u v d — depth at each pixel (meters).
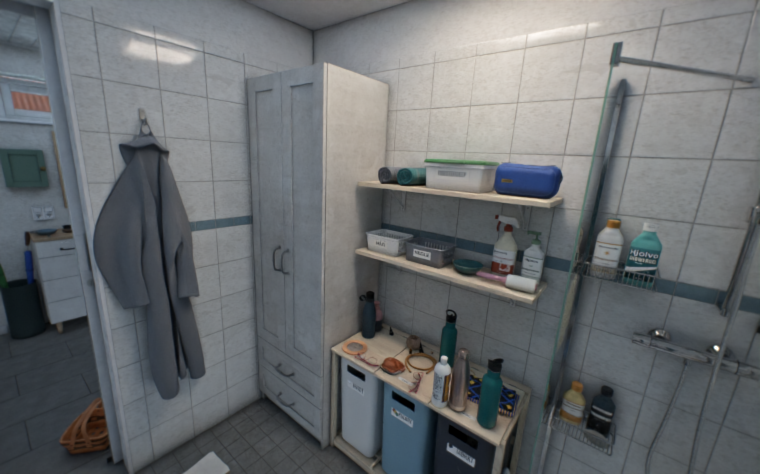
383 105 1.649
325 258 1.527
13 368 2.309
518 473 1.531
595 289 1.219
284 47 1.816
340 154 1.478
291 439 1.846
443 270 1.401
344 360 1.661
